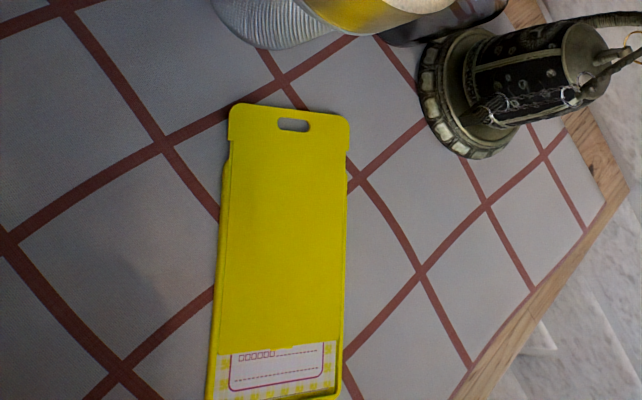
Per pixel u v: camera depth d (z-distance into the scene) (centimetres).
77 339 27.3
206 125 31.7
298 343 32.5
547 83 36.2
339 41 37.1
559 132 47.7
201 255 30.6
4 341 25.9
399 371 36.2
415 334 37.2
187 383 29.5
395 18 27.8
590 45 36.2
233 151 31.9
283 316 32.2
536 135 46.1
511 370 74.2
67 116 28.2
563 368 68.9
